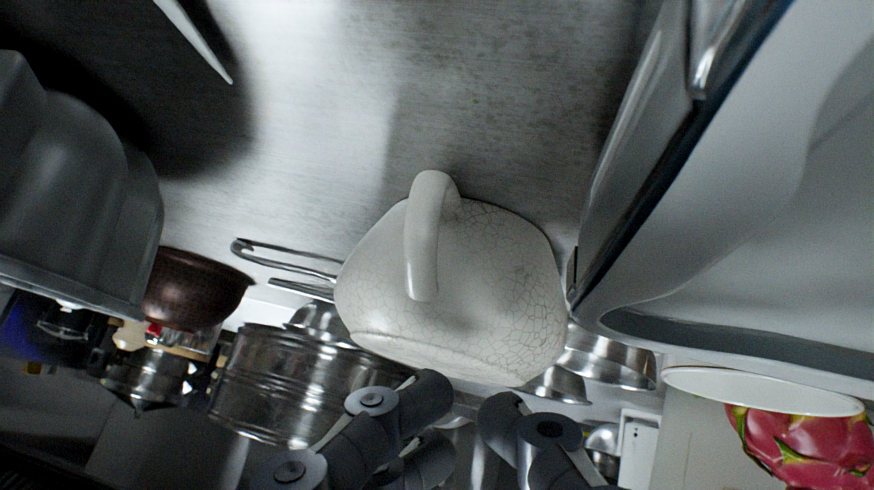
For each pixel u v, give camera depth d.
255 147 0.259
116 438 3.454
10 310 3.088
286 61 0.182
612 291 0.117
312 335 0.677
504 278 0.218
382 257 0.230
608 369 0.416
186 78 0.212
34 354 3.284
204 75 0.206
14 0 0.192
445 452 0.157
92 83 0.240
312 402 1.049
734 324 0.142
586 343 0.350
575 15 0.130
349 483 0.118
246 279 0.644
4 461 3.396
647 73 0.082
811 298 0.112
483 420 0.155
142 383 2.730
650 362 0.351
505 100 0.170
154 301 0.580
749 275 0.109
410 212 0.196
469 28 0.144
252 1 0.157
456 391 2.247
